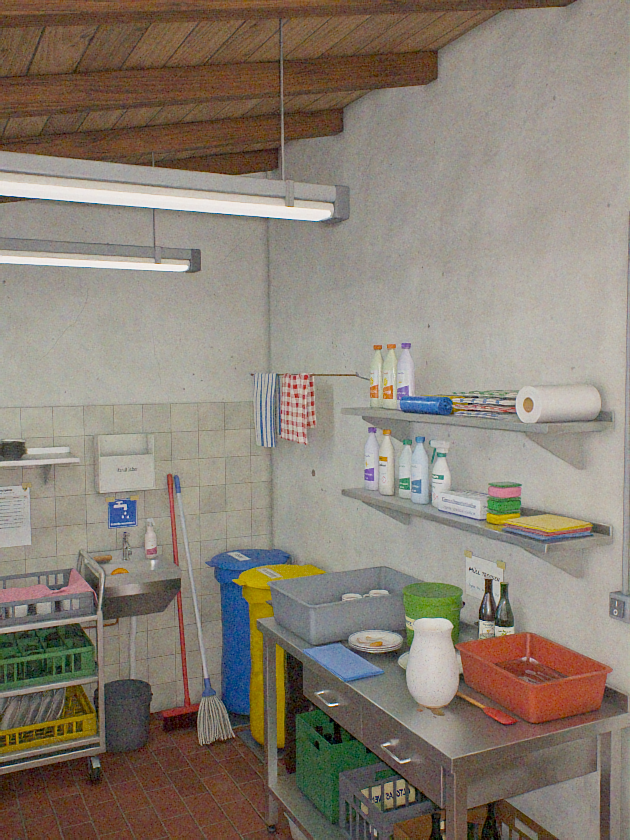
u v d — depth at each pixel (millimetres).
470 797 2186
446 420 2668
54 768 3806
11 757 3509
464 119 2932
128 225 4211
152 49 2427
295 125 3626
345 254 3758
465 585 3030
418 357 3251
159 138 3366
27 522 4066
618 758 2349
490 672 2406
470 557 2990
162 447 4347
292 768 3582
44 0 1760
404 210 3303
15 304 3994
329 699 2736
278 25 2433
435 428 3164
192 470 4427
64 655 3615
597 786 2476
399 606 3057
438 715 2324
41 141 3167
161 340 4318
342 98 3530
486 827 2576
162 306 4310
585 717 2307
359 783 2914
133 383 4266
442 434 3124
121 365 4232
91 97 2527
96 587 3953
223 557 4327
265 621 3201
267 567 4098
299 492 4305
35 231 4016
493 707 2378
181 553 4428
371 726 2487
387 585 3410
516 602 2775
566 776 2333
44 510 4101
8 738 3531
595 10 2369
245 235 4498
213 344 4445
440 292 3101
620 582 2363
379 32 2697
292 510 4393
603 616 2426
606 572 2409
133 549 4296
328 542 4024
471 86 2889
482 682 2454
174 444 4375
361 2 2091
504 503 2541
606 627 2417
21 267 3995
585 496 2472
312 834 2896
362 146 3583
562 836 2621
